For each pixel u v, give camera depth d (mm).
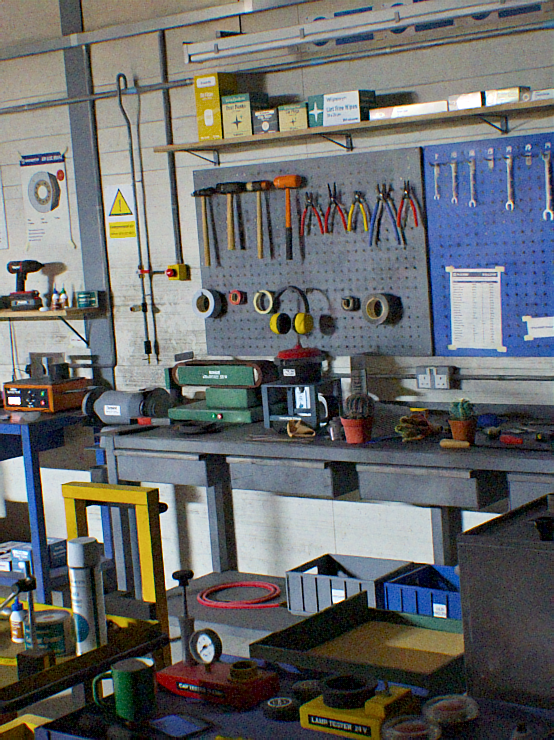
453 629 3484
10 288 6687
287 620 5206
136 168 6083
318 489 4857
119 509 5478
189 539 6190
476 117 4941
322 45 5394
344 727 2318
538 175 4890
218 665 2617
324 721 2343
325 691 2350
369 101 5126
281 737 2343
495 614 2851
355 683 2420
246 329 5794
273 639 3319
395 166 5244
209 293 5814
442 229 5156
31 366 6363
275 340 5708
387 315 5278
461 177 5078
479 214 5053
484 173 5019
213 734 2380
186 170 5909
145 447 5344
